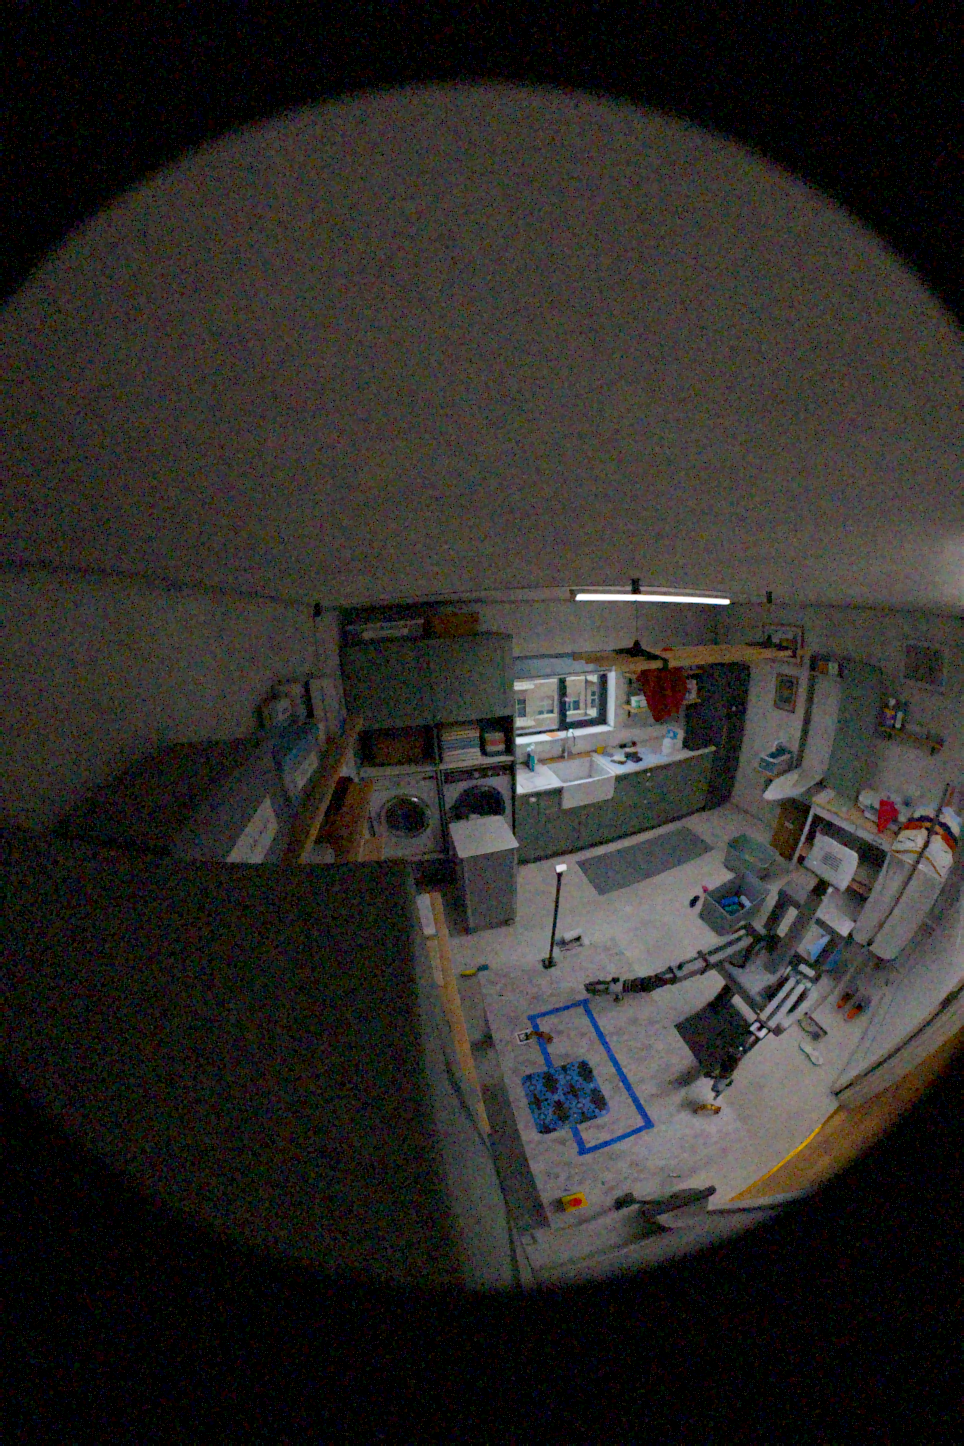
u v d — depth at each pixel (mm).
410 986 101
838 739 2026
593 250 56
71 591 271
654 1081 594
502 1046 905
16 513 88
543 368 150
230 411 142
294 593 1175
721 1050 818
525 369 152
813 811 2043
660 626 3666
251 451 201
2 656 145
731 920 1770
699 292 62
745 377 112
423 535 583
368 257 59
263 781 518
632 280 68
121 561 327
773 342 72
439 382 164
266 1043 63
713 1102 391
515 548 752
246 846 404
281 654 1277
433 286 83
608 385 161
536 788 3050
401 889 159
